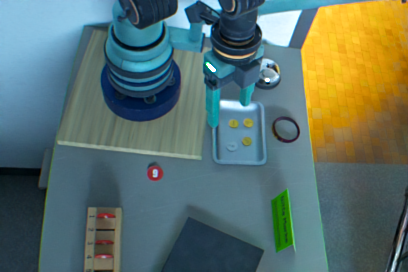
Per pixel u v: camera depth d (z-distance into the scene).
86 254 0.615
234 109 0.917
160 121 0.804
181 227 0.747
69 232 0.633
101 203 0.687
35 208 1.289
